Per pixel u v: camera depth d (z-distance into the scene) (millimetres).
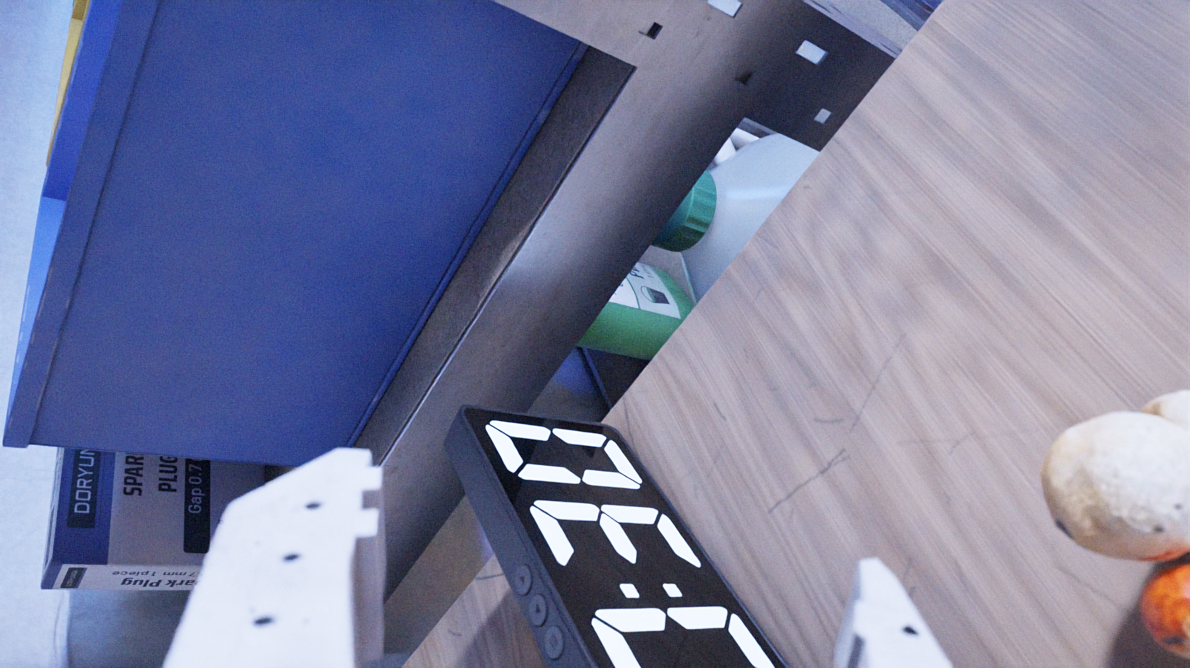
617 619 207
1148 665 160
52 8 860
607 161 270
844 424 224
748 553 242
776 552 234
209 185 259
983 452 193
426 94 262
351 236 289
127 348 290
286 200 271
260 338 307
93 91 370
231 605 80
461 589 615
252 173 261
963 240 206
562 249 290
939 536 197
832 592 218
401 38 247
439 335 319
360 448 360
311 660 74
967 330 201
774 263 253
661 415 281
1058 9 196
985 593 187
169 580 409
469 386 324
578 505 243
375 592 97
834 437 226
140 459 421
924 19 1154
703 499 259
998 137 203
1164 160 173
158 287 277
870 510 213
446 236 303
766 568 236
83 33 352
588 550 227
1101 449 113
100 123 233
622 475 270
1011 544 184
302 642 76
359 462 108
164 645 476
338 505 98
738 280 264
